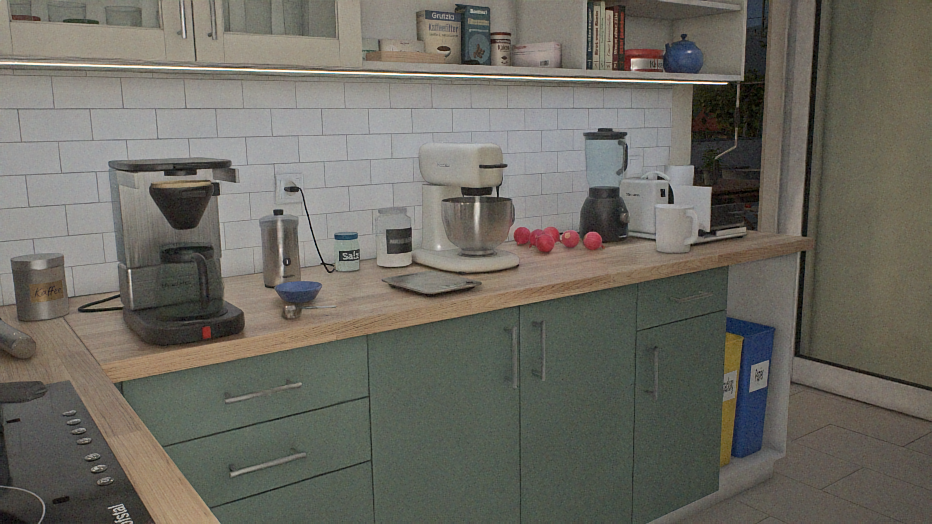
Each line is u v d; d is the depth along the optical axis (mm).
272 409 1547
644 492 2283
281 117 2088
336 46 1797
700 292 2297
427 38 2177
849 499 2640
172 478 877
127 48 1537
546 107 2632
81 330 1536
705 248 2401
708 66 2837
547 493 2042
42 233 1788
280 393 1552
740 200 6572
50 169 1780
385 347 1684
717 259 2288
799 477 2809
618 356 2134
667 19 2901
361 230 2277
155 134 1904
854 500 2633
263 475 1555
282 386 1513
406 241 2146
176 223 1431
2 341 1360
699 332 2335
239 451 1517
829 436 3170
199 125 1964
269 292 1863
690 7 2605
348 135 2211
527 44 2284
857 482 2763
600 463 2150
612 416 2153
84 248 1845
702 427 2409
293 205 2142
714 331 2379
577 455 2091
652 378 2234
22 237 1766
